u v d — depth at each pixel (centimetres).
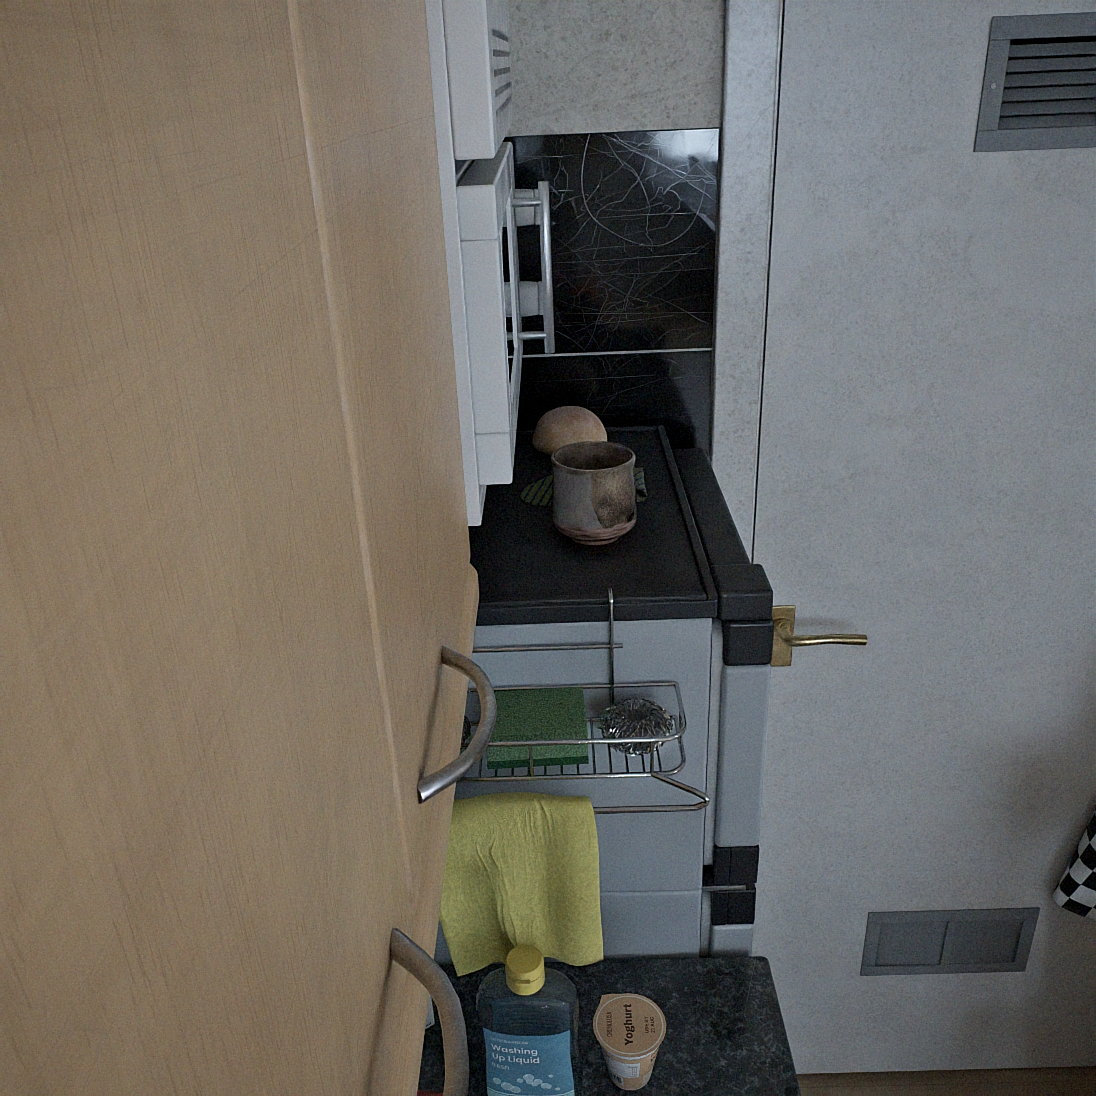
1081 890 162.6
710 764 98.4
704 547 104.4
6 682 14.2
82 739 16.3
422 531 56.5
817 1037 187.5
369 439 41.8
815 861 168.4
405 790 47.6
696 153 118.7
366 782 38.7
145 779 18.7
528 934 89.5
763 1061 96.0
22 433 14.8
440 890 55.7
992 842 166.6
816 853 167.6
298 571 29.9
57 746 15.5
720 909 105.8
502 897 87.4
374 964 39.0
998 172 120.4
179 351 21.1
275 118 29.1
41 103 15.7
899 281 126.1
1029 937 175.6
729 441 133.8
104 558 17.3
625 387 131.3
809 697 153.8
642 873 103.3
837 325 128.6
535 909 89.0
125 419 18.3
